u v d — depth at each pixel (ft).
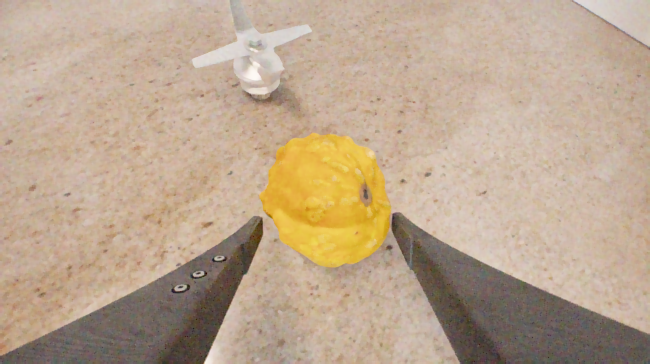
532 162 0.799
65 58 0.817
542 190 0.760
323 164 0.455
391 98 0.861
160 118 0.754
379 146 0.777
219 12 0.970
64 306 0.542
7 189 0.632
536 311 0.250
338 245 0.457
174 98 0.788
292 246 0.511
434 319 0.590
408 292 0.610
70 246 0.591
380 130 0.802
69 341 0.227
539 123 0.870
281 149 0.561
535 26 1.101
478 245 0.673
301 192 0.448
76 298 0.549
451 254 0.362
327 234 0.443
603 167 0.814
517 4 1.160
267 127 0.772
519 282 0.296
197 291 0.293
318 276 0.608
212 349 0.532
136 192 0.656
